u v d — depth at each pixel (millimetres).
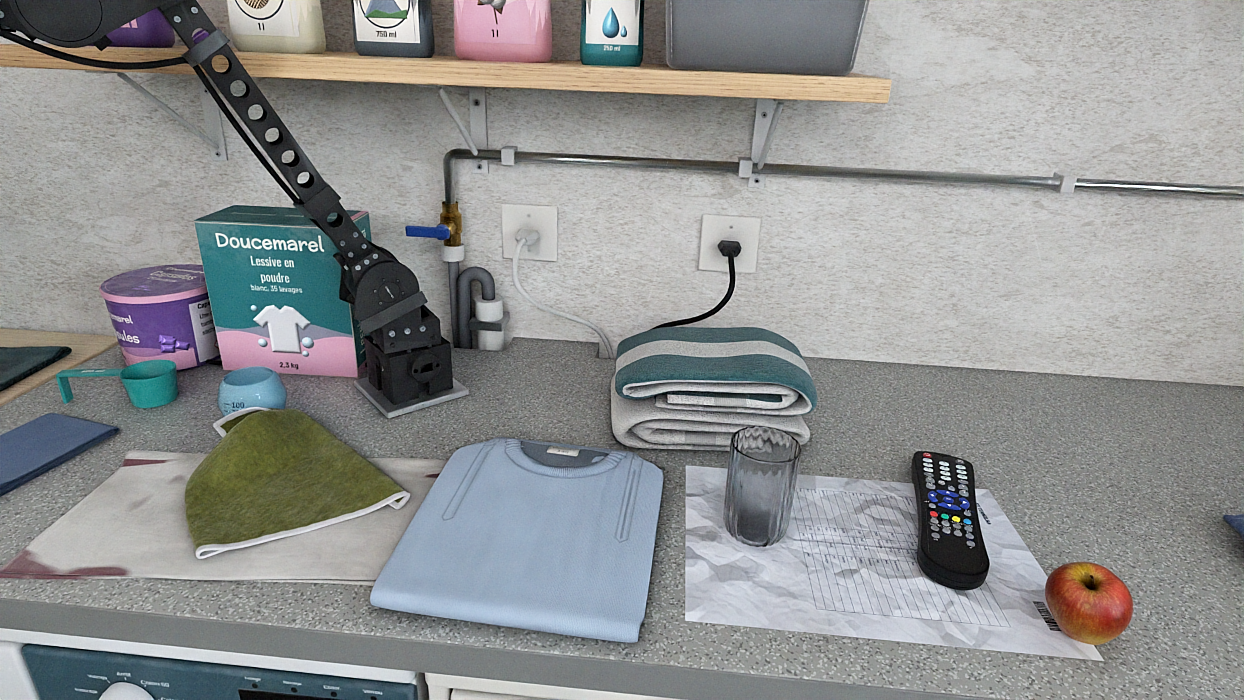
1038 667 559
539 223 1058
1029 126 952
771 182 1012
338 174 1068
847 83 728
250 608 589
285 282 939
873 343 1091
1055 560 679
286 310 954
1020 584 646
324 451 797
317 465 773
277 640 577
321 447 806
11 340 1161
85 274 1174
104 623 589
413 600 578
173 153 1080
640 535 667
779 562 663
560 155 999
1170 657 573
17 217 1146
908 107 957
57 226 1145
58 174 1111
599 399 953
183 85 1039
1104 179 950
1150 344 1050
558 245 1078
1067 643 583
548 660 557
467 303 1080
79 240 1151
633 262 1077
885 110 961
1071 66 920
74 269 1173
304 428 821
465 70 758
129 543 655
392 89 1012
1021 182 953
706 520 718
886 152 982
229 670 621
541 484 732
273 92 1030
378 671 604
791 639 577
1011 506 758
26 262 1176
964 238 1017
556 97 995
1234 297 1013
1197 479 820
